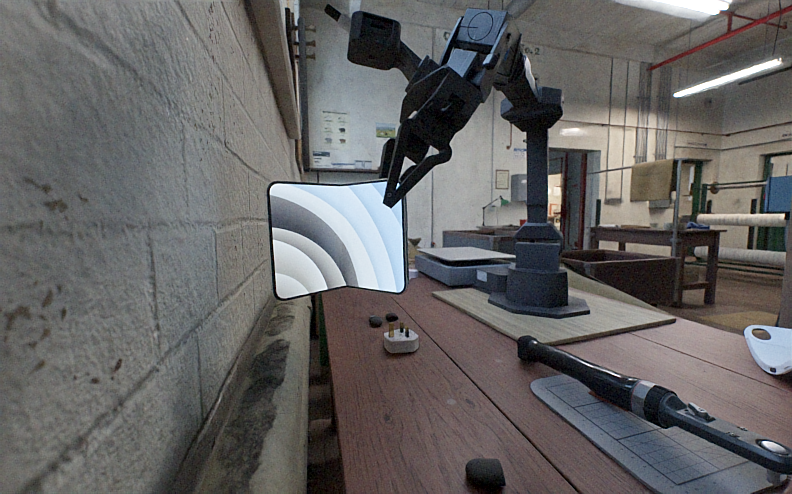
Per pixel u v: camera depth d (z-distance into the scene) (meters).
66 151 0.108
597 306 0.681
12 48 0.089
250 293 0.406
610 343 0.507
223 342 0.282
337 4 4.197
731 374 0.407
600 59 5.496
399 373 0.416
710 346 0.492
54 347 0.100
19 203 0.090
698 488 0.236
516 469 0.259
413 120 0.268
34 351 0.093
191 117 0.222
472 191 5.031
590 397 0.353
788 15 4.870
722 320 2.746
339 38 4.296
